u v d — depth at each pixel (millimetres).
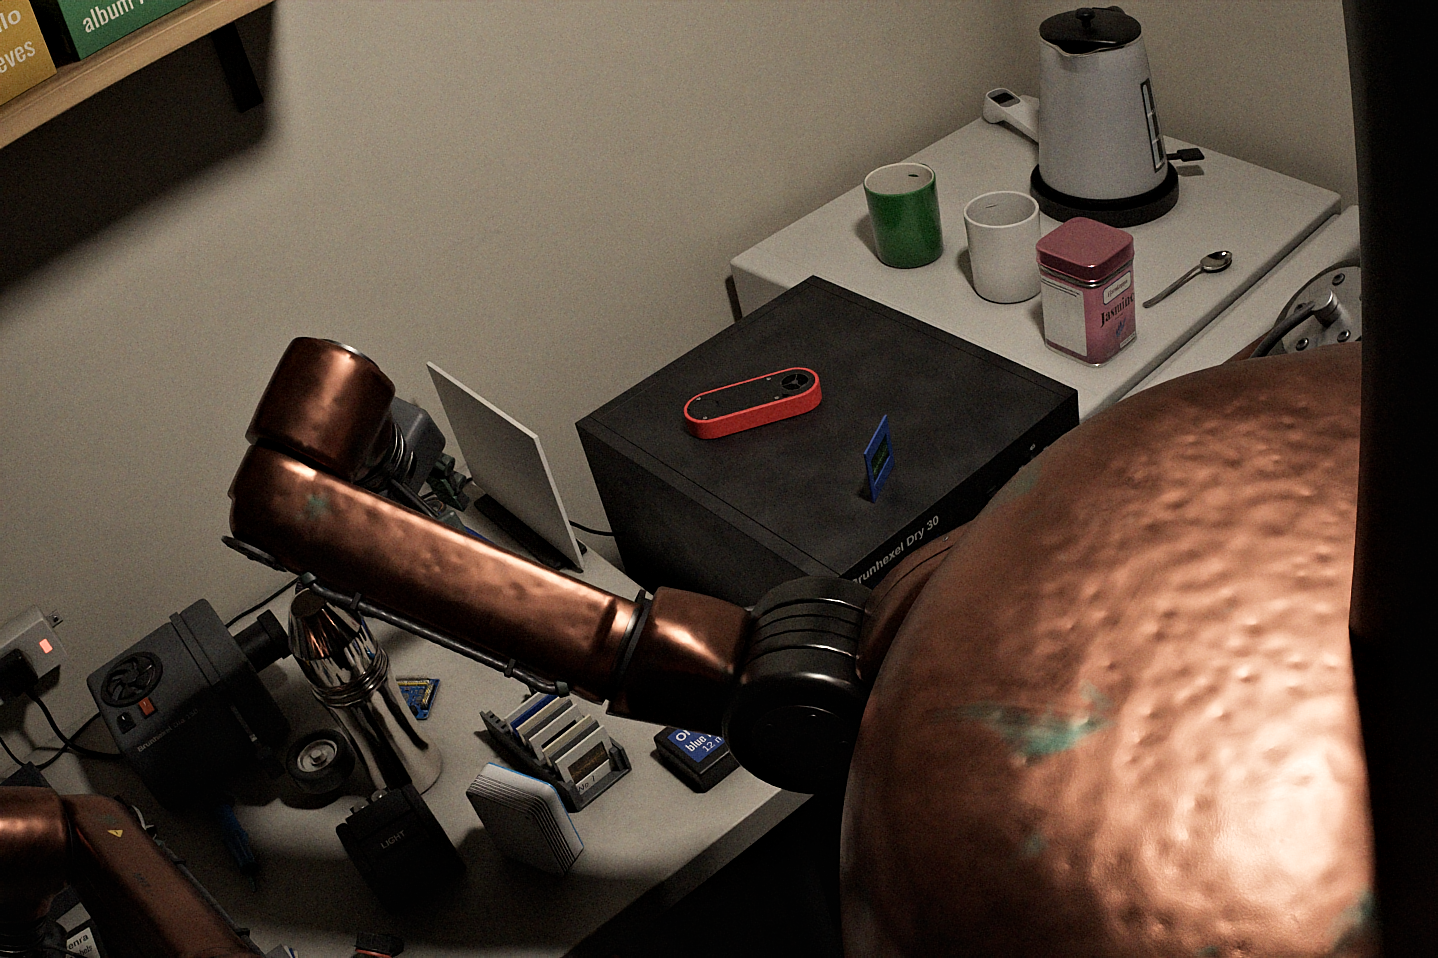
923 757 389
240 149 1140
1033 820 352
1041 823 350
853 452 1088
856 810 408
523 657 765
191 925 701
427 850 980
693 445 1144
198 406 1221
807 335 1237
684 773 1039
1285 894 303
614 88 1368
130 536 1227
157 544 1250
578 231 1418
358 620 995
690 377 1226
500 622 760
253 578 1338
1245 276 1281
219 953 668
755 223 1569
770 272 1480
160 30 818
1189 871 320
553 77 1316
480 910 982
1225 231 1353
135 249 1115
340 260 1256
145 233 1114
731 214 1541
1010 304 1329
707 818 1007
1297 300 584
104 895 748
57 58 872
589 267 1448
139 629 1272
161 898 722
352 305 1285
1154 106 1353
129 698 1098
